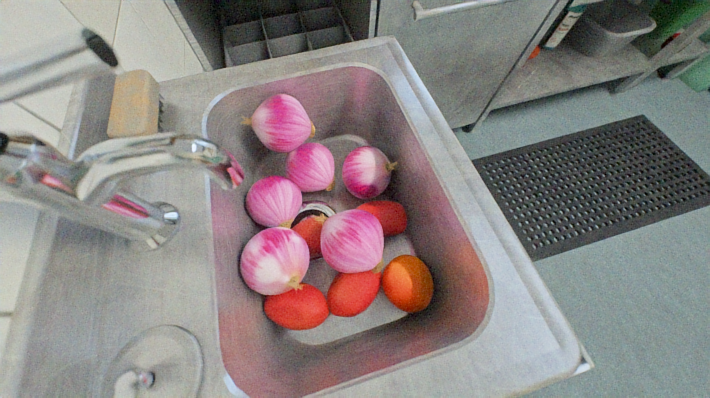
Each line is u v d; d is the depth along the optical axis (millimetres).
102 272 199
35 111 197
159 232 207
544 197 1157
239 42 881
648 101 1411
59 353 156
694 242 1065
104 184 141
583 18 1214
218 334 186
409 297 256
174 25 524
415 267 266
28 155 120
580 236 1075
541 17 788
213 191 245
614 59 1276
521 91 1194
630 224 1097
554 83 1212
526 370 169
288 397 174
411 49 757
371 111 353
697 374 869
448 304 247
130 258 209
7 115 177
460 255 231
